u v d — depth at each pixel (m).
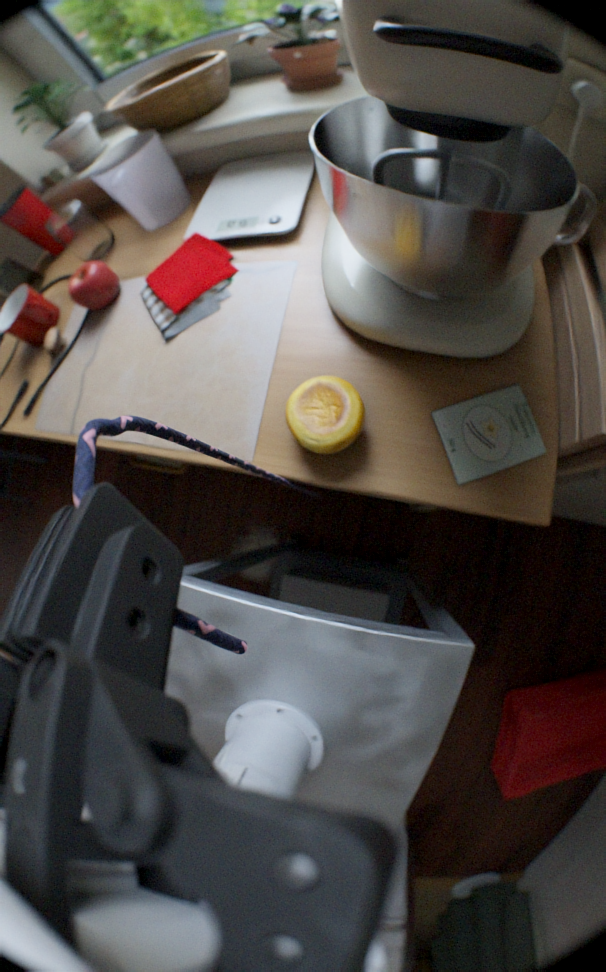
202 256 0.369
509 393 0.278
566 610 0.898
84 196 0.446
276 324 0.348
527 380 0.277
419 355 0.308
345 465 0.318
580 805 0.685
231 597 0.373
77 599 0.051
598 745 0.703
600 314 0.299
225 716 0.360
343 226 0.206
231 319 0.363
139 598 0.057
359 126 0.177
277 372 0.344
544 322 0.273
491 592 0.987
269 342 0.348
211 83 0.243
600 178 0.190
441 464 0.295
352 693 0.327
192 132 0.307
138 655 0.050
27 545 1.549
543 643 0.909
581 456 0.352
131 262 0.427
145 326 0.397
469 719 0.946
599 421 0.280
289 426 0.302
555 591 0.920
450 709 0.297
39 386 0.440
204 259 0.368
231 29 0.186
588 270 0.303
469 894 0.707
